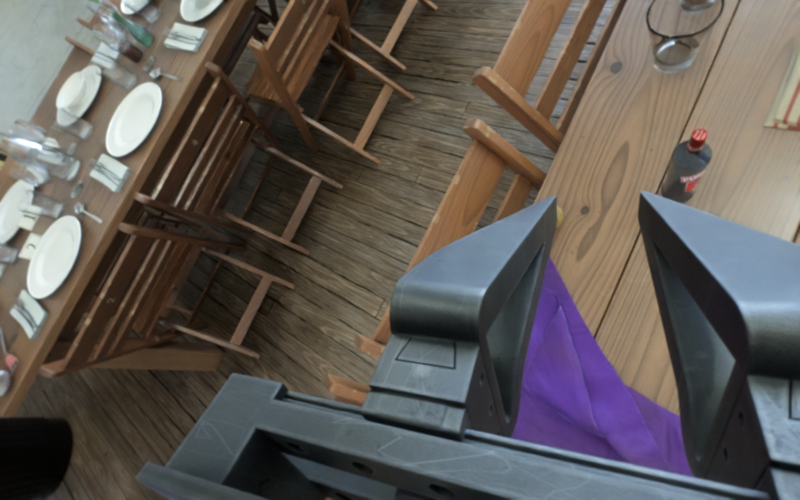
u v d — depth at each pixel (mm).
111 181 1265
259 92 1620
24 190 1535
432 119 1759
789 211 507
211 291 2052
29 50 2321
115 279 1112
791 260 68
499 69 749
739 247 76
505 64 753
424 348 78
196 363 1772
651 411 502
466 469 61
